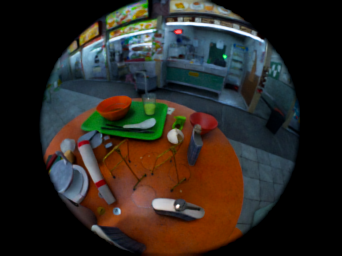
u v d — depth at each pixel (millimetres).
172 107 611
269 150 1312
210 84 2806
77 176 229
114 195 223
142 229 165
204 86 2920
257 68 1941
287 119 1776
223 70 2239
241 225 554
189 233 162
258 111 2507
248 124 1890
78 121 457
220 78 2578
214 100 2678
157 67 2768
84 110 1965
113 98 513
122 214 187
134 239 139
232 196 232
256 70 2016
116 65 3557
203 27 3588
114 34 2646
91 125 430
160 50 2410
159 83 3063
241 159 1204
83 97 2586
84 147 218
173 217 196
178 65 2879
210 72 2613
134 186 241
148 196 236
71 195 174
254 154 1263
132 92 2796
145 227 170
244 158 1215
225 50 4177
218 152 364
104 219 163
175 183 270
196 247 128
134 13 1782
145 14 1771
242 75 3203
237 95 3380
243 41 3394
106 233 91
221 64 2393
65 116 1749
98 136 295
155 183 267
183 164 321
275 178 888
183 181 276
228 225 165
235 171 298
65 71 5279
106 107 491
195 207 138
